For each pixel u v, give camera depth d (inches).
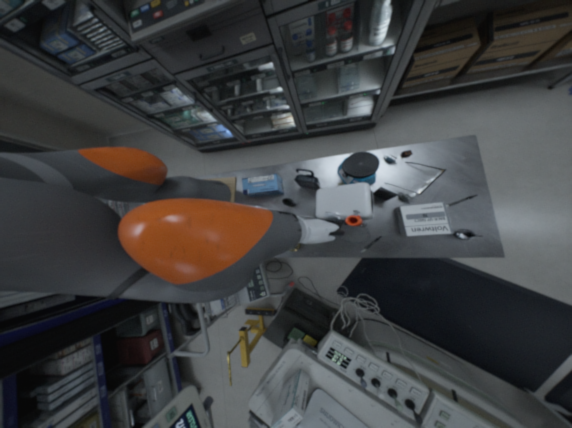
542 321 42.89
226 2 22.89
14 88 62.91
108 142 97.03
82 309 46.90
